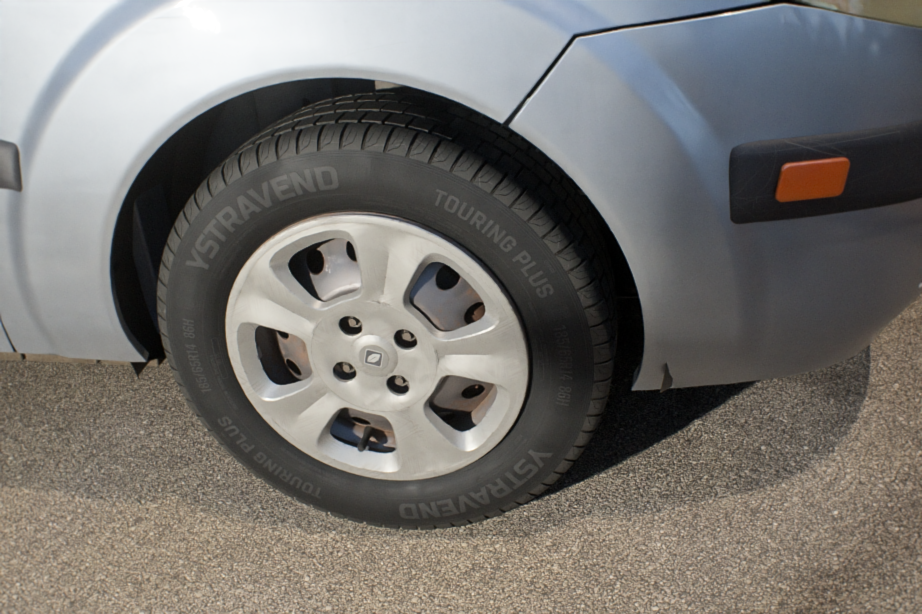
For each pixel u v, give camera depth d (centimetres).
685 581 117.9
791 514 125.9
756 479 132.5
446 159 101.2
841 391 147.7
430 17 92.4
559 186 110.3
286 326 115.2
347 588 123.1
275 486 129.4
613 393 153.7
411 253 107.0
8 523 141.8
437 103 111.5
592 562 122.4
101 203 107.9
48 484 149.0
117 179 105.9
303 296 113.1
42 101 104.5
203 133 132.8
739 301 104.6
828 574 116.4
